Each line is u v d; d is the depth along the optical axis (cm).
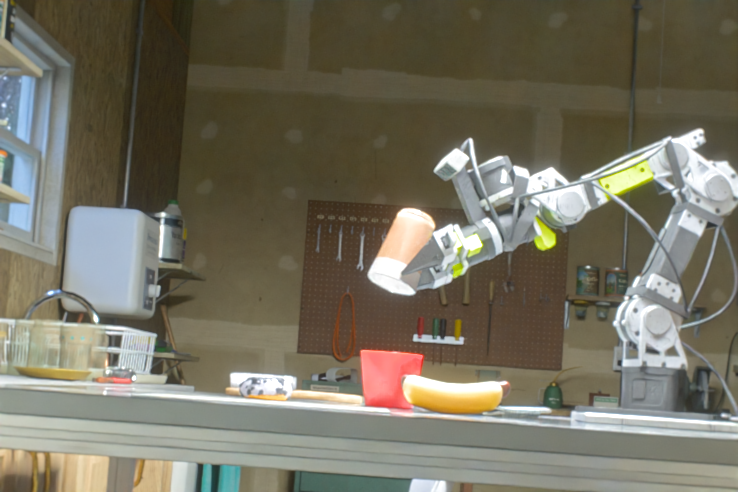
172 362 647.6
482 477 154.8
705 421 203.4
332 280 648.4
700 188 213.5
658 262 213.0
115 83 520.3
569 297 627.9
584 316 641.6
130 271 455.8
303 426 155.6
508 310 641.0
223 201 654.5
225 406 156.3
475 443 154.3
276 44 661.3
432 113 654.6
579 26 656.0
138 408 156.8
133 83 546.6
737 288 214.3
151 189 596.3
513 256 643.5
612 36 654.8
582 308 642.0
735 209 643.8
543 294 641.1
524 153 650.8
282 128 657.0
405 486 590.1
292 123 657.0
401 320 642.7
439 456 155.3
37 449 158.0
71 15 454.8
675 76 651.5
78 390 176.2
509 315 640.8
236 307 649.0
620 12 655.8
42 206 453.2
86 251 456.9
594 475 155.0
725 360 636.8
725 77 650.5
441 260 203.4
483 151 651.7
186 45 654.0
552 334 639.0
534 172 649.6
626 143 649.2
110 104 514.7
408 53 658.1
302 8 662.6
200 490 399.7
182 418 156.4
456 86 655.5
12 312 411.8
